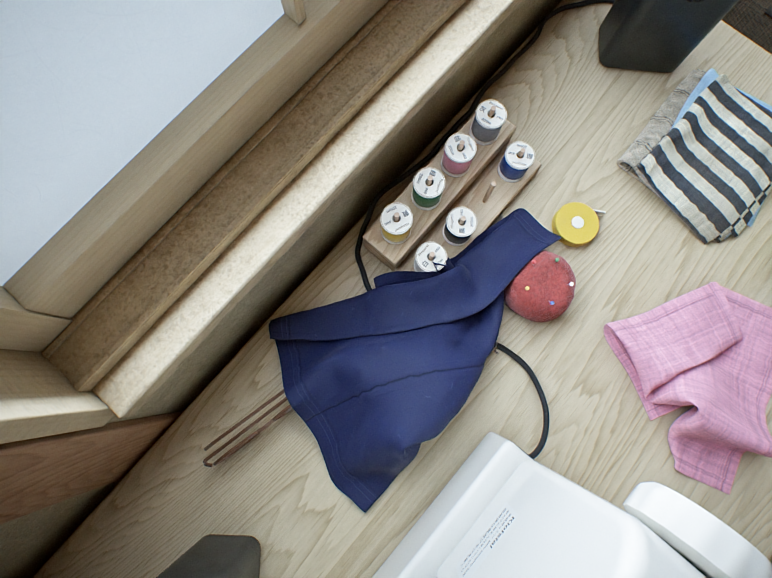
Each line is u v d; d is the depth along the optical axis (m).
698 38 0.496
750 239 0.520
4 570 0.421
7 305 0.285
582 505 0.261
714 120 0.523
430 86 0.392
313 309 0.497
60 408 0.297
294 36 0.336
